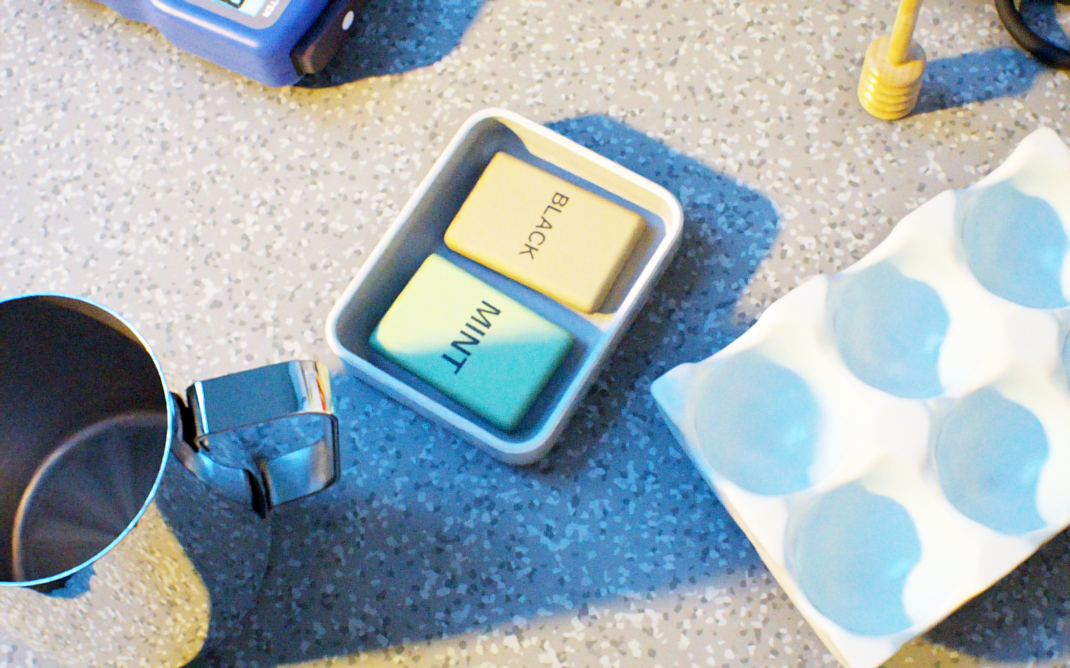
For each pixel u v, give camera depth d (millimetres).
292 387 402
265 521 471
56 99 552
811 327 463
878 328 493
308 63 524
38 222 534
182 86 550
